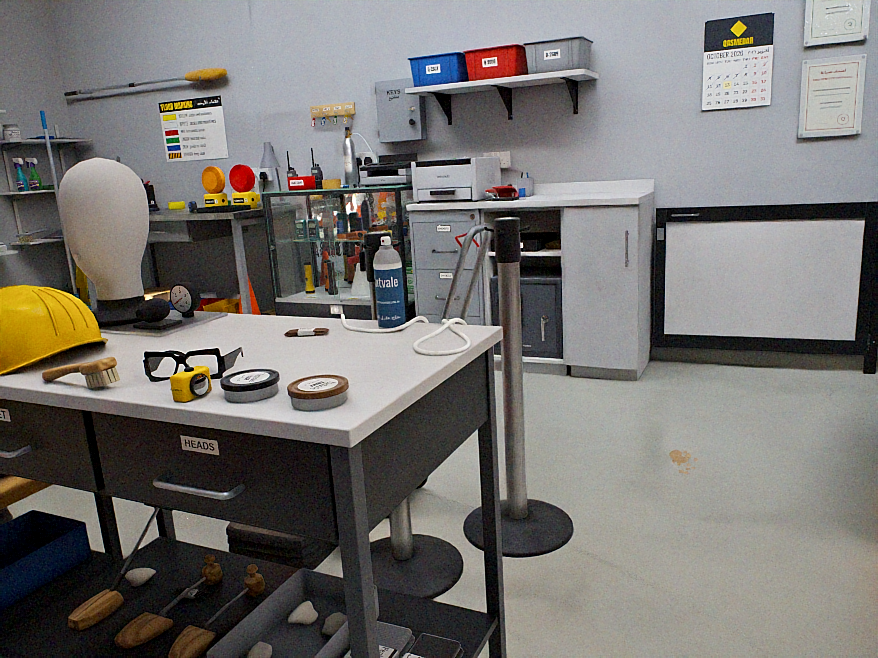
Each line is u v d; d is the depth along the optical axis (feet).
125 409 3.399
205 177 14.151
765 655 5.128
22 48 16.052
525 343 12.009
